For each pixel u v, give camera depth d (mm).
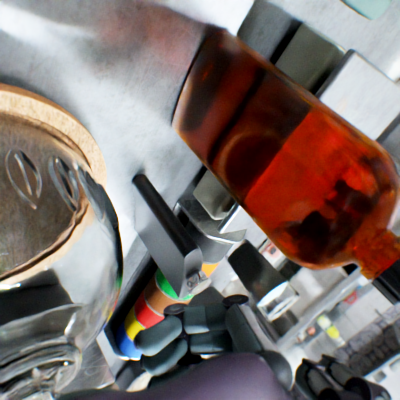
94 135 267
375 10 326
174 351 185
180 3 232
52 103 214
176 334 183
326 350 3517
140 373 712
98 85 239
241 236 410
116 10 211
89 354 475
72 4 194
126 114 271
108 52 227
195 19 247
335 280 2778
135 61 243
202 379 118
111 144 284
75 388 435
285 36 314
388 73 489
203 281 306
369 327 3217
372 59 436
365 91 323
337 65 276
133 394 111
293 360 3255
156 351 172
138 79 255
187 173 376
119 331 513
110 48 225
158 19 231
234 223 363
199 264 312
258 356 133
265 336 155
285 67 310
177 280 331
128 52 235
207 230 385
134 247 421
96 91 242
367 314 3224
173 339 185
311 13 312
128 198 347
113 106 259
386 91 351
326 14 325
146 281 503
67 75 221
